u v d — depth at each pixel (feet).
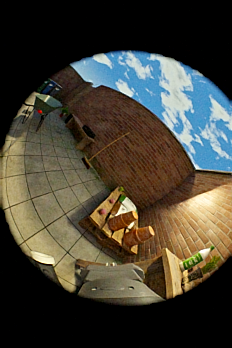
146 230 2.247
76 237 1.686
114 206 3.431
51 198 1.752
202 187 2.948
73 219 2.114
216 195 1.742
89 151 6.024
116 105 5.065
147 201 5.894
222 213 0.977
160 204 5.027
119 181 5.991
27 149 1.037
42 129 2.022
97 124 5.594
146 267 0.501
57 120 3.919
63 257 0.736
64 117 5.550
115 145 5.649
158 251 1.863
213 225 1.049
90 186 4.360
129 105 4.921
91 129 5.728
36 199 1.136
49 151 2.448
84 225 2.100
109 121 5.414
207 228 1.193
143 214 5.369
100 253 1.845
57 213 1.671
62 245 1.047
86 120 5.656
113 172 5.967
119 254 2.205
